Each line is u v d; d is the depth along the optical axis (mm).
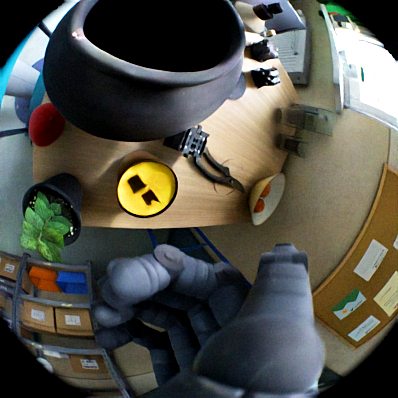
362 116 205
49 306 287
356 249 232
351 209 287
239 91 248
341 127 309
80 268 811
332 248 327
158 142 225
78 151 150
